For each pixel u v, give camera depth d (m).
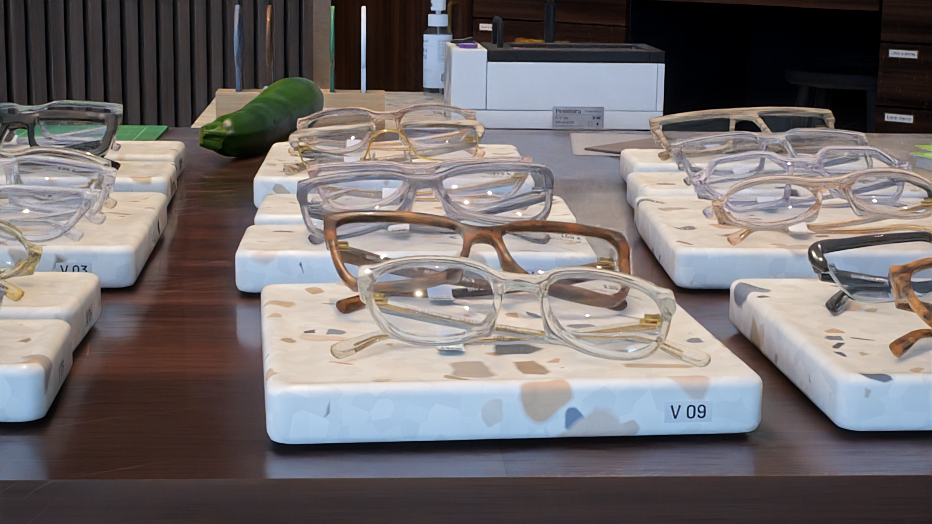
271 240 0.876
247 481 0.571
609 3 3.820
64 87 2.847
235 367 0.714
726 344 0.766
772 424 0.644
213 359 0.726
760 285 0.784
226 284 0.876
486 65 1.601
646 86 1.617
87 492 0.565
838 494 0.581
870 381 0.623
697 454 0.605
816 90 3.881
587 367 0.634
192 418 0.640
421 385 0.604
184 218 1.068
